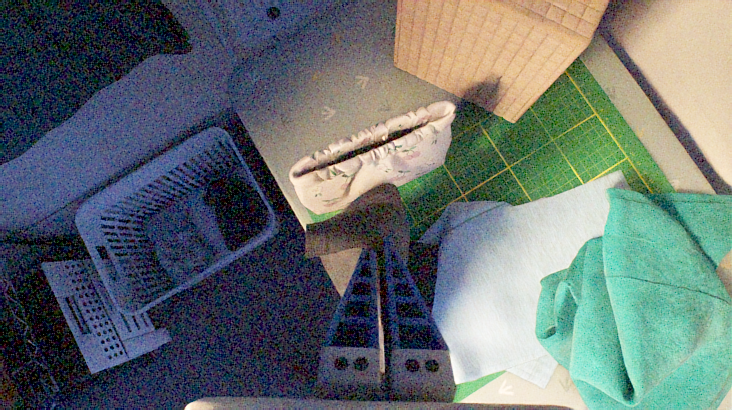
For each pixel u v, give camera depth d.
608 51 0.376
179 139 1.041
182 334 1.192
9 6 0.435
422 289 0.325
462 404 0.108
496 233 0.341
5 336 1.092
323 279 1.203
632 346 0.296
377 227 0.193
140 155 1.020
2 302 1.115
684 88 0.363
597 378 0.301
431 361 0.120
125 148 0.956
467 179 0.361
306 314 1.190
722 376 0.323
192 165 1.113
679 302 0.311
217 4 0.716
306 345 1.178
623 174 0.357
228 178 1.250
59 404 0.818
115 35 0.577
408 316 0.148
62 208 1.023
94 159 0.925
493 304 0.333
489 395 0.337
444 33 0.293
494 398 0.337
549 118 0.366
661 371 0.296
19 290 1.224
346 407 0.104
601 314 0.319
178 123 0.987
